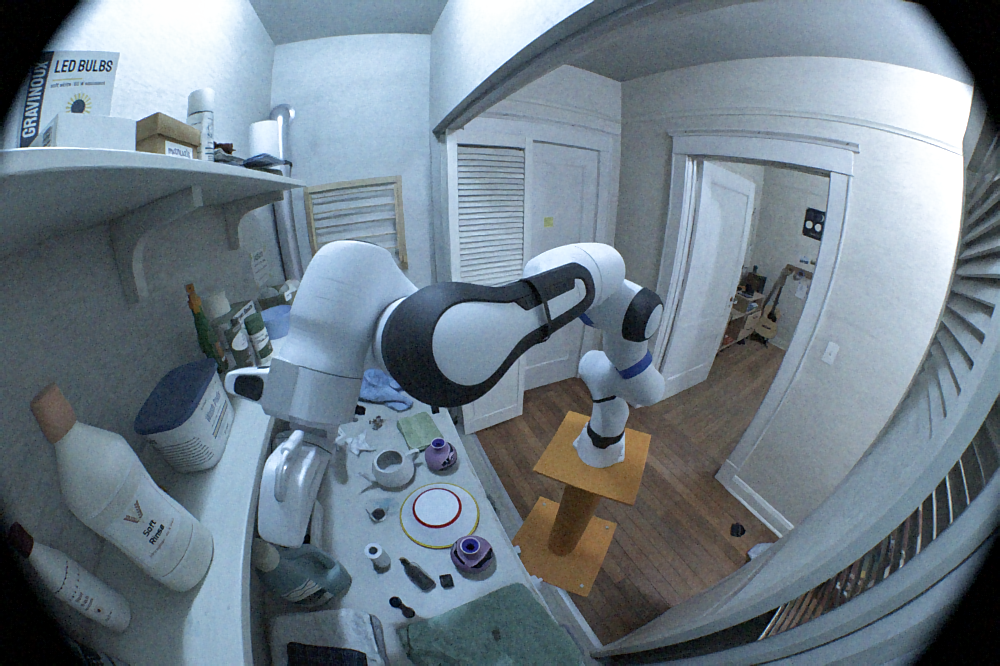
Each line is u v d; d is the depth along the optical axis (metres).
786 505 1.065
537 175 1.815
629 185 1.970
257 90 0.749
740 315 2.958
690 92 1.218
